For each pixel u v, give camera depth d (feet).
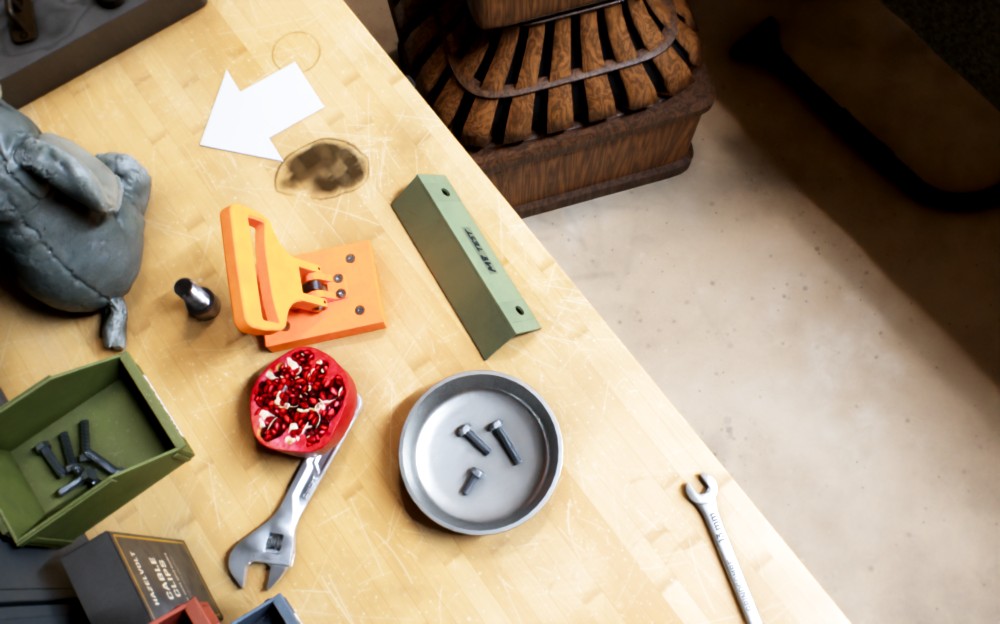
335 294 2.841
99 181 2.617
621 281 6.218
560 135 5.486
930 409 5.899
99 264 2.701
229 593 2.658
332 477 2.755
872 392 5.942
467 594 2.642
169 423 2.428
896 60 6.694
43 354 2.896
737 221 6.333
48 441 2.520
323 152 3.091
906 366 5.990
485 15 4.635
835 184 6.401
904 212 6.324
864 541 5.656
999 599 5.533
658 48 5.197
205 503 2.740
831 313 6.113
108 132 3.136
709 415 5.921
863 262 6.219
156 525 2.723
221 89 3.172
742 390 5.966
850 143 6.496
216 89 3.179
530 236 2.982
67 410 2.545
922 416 5.886
